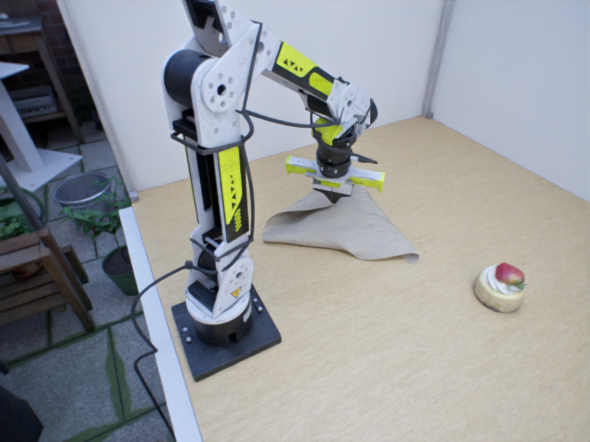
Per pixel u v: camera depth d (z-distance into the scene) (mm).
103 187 2157
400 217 839
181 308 634
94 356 1524
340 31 937
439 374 558
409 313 642
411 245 742
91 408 1366
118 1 691
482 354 583
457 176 964
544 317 634
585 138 841
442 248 762
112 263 1698
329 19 905
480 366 567
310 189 924
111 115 795
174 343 601
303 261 737
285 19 855
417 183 941
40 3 2637
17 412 1218
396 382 549
